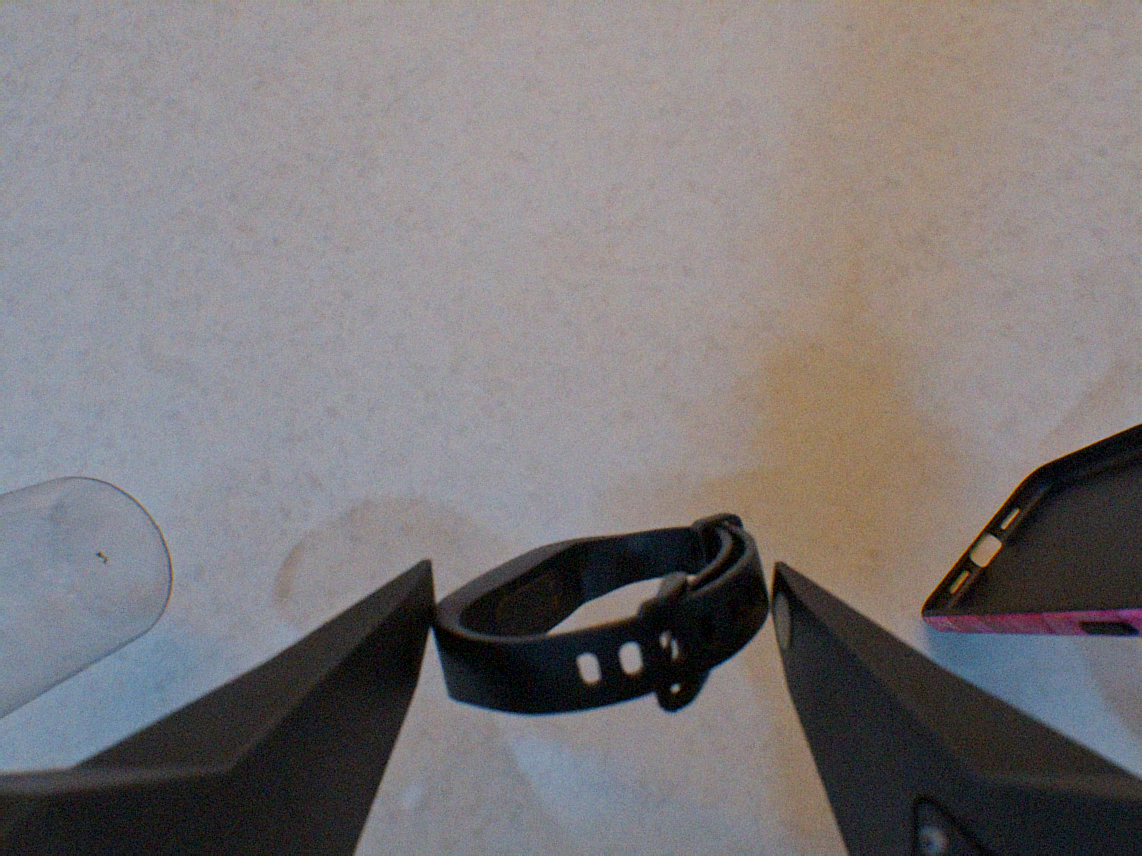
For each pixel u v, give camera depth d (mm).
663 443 287
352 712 92
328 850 87
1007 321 288
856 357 290
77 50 394
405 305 320
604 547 158
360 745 94
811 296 300
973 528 264
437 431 299
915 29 338
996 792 64
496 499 287
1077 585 184
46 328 337
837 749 96
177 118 370
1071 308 287
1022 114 317
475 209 333
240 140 361
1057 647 248
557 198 330
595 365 301
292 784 78
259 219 344
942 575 260
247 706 78
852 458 277
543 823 248
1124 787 56
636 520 278
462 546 282
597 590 157
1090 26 328
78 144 372
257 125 363
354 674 91
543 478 288
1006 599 218
